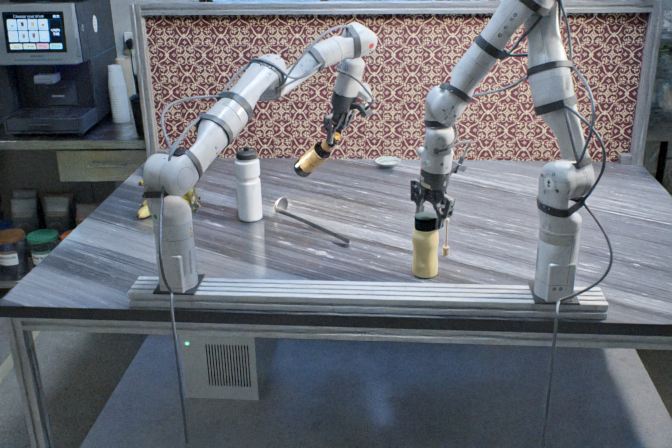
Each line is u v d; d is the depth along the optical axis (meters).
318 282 1.854
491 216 2.340
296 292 1.810
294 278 1.965
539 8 1.613
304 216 2.365
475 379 2.637
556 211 1.646
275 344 2.869
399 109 2.821
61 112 3.263
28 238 3.420
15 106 3.296
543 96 1.635
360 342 2.876
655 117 3.345
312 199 2.504
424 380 2.637
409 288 1.816
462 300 1.756
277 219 2.346
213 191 2.592
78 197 3.980
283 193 2.563
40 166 3.923
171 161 1.699
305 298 1.787
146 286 1.848
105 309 1.831
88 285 1.946
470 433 2.366
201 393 2.552
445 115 1.718
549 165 1.643
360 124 2.856
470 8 2.634
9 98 3.265
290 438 2.357
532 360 2.743
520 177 2.677
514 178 2.668
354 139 2.880
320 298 1.784
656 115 3.377
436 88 1.761
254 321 1.809
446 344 2.853
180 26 2.773
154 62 2.832
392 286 1.835
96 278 1.983
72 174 3.201
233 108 1.832
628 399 2.516
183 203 1.788
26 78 3.300
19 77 3.300
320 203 2.469
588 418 2.426
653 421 2.406
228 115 1.818
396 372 2.685
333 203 2.467
